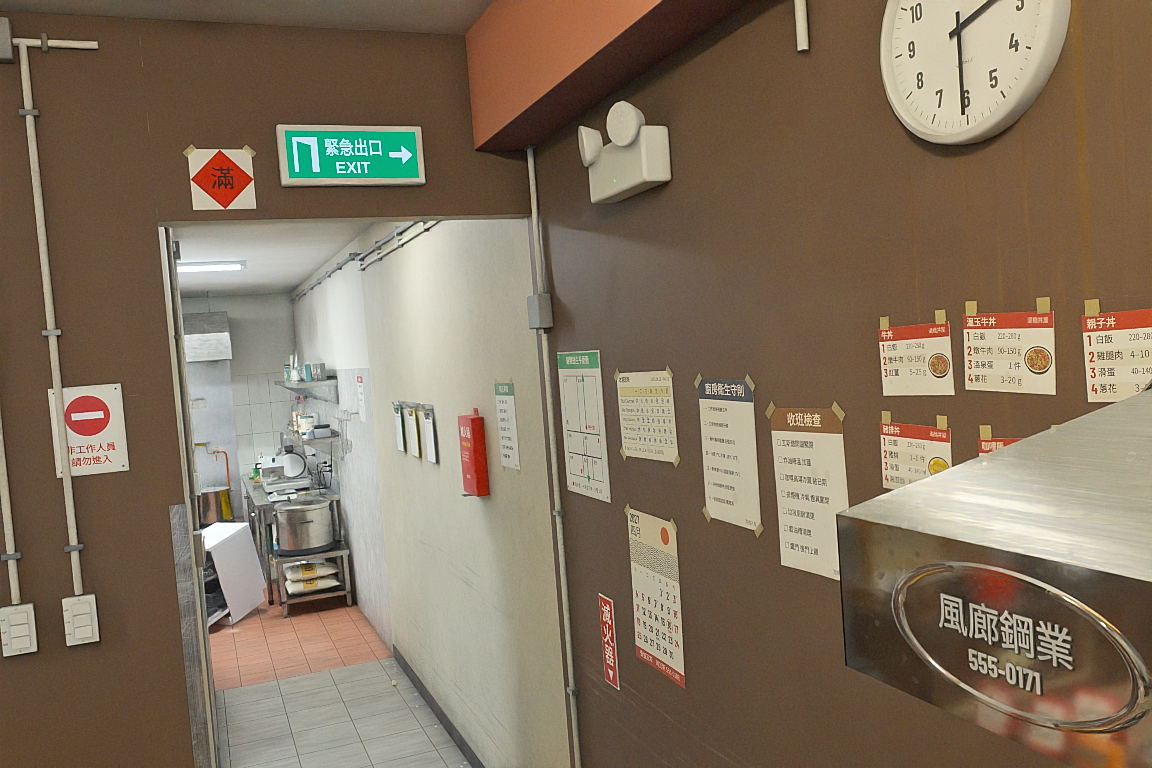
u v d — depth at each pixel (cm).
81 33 241.1
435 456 427.0
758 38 170.5
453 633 432.9
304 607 722.1
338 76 265.2
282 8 247.2
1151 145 104.0
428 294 419.3
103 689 245.2
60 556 241.1
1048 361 118.7
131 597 247.4
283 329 960.5
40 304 238.6
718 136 185.9
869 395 151.1
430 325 421.0
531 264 292.1
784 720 182.6
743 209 180.0
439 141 276.2
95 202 242.9
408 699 510.5
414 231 433.5
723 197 186.2
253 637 651.8
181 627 251.8
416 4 251.6
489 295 335.3
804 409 167.4
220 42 253.5
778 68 165.8
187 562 252.1
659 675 233.0
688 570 213.9
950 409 135.2
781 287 170.8
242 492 948.1
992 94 120.8
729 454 192.5
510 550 339.2
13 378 236.6
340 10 251.7
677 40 190.8
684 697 221.4
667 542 222.1
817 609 169.4
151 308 248.1
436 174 276.1
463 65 278.6
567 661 287.2
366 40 267.9
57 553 240.8
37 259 238.2
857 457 155.3
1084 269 113.1
